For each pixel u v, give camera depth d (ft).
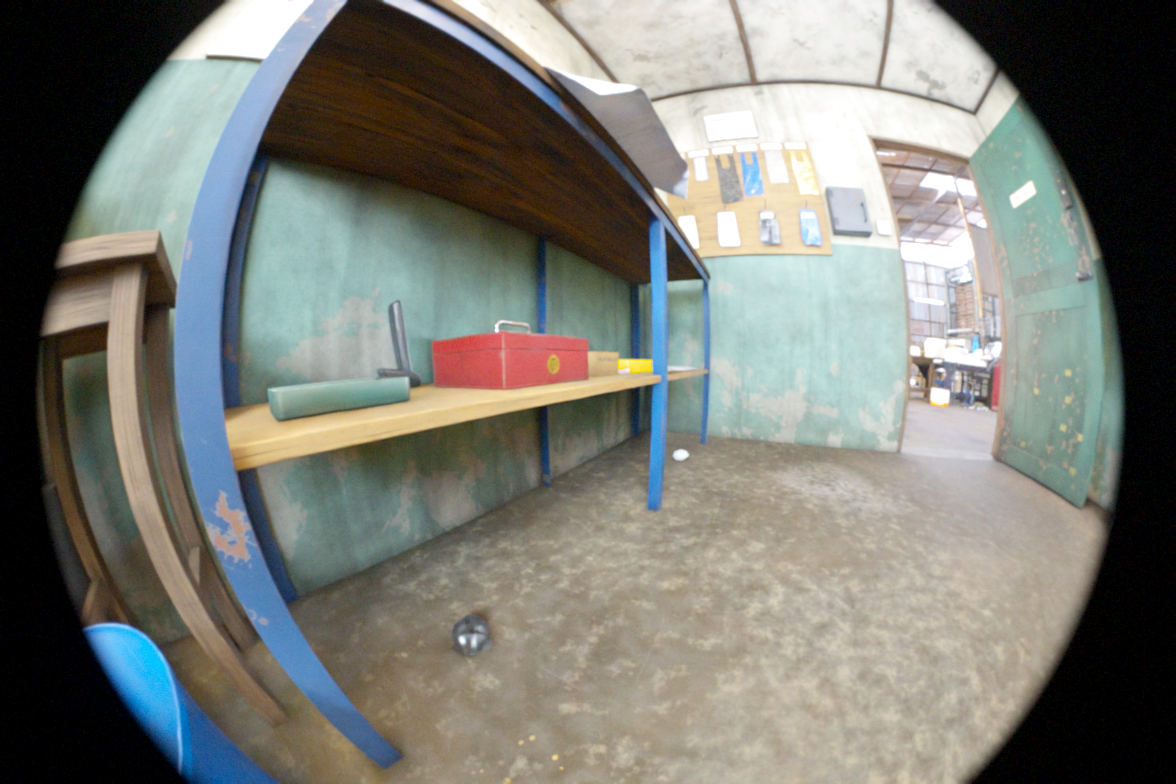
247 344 1.161
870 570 1.544
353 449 1.855
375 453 2.008
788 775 0.447
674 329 6.156
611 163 1.683
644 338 6.466
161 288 0.420
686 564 2.112
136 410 0.290
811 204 4.150
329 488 1.691
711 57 3.387
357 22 0.339
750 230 4.928
